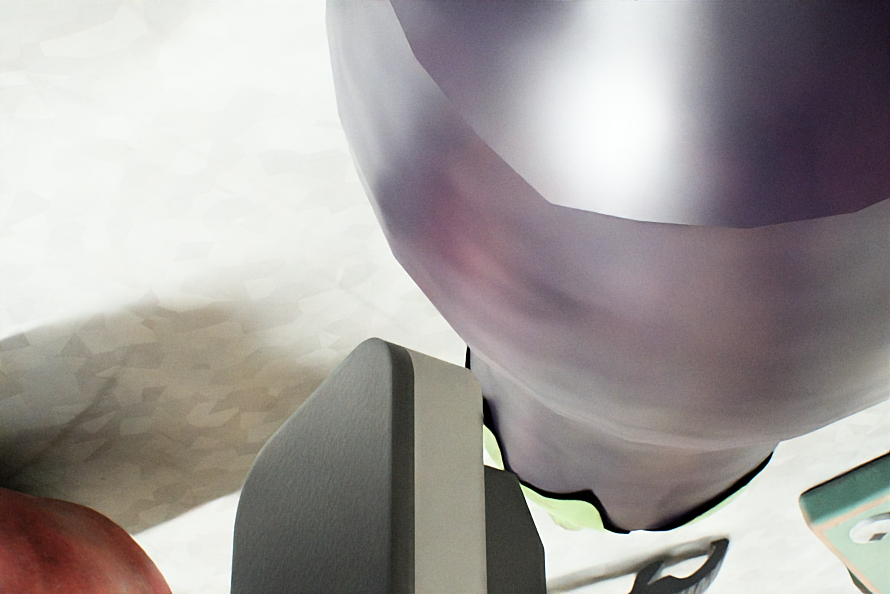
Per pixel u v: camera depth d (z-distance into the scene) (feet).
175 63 1.303
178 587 1.867
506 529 0.480
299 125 1.386
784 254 0.836
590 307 0.896
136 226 1.426
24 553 1.485
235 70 1.324
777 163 0.796
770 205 0.809
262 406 1.658
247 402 1.647
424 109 0.857
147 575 1.592
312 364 1.628
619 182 0.807
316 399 0.500
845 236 0.830
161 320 1.524
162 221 1.429
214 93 1.336
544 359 0.982
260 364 1.608
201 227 1.447
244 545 0.510
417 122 0.870
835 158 0.797
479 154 0.839
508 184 0.843
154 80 1.310
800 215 0.814
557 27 0.774
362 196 1.469
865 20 0.761
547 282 0.890
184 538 1.797
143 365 1.565
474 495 0.463
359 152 0.978
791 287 0.859
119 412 1.608
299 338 1.593
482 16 0.796
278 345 1.593
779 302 0.868
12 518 1.506
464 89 0.822
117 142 1.349
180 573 1.847
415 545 0.447
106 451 1.649
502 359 1.040
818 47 0.763
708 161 0.794
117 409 1.604
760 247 0.829
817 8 0.756
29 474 1.645
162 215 1.424
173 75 1.311
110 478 1.684
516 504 0.486
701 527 2.065
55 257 1.429
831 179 0.804
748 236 0.821
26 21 1.237
